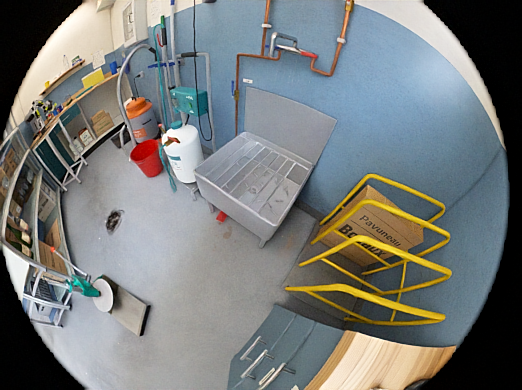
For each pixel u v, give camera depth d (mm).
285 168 969
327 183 857
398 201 594
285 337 344
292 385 133
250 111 811
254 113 806
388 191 610
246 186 960
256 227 715
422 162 394
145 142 1168
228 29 475
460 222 235
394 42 182
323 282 837
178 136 807
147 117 1227
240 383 249
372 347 113
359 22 207
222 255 944
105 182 1169
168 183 1225
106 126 1494
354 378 80
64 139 970
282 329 407
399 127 399
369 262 803
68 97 755
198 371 469
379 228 595
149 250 894
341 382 81
